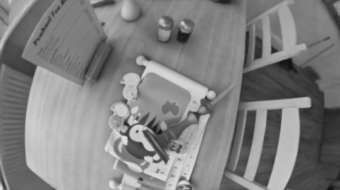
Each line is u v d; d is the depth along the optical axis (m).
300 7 0.861
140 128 0.288
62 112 0.225
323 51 1.167
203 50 0.381
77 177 0.207
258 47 1.520
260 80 1.429
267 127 1.369
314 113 1.879
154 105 0.309
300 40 1.294
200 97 0.341
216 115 0.362
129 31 0.318
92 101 0.263
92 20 0.188
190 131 0.324
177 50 0.355
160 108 0.312
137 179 0.251
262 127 0.461
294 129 0.335
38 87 0.195
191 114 0.283
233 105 0.384
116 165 0.241
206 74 0.371
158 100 0.313
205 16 0.406
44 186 0.340
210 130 0.350
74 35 0.155
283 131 0.371
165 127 0.305
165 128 0.304
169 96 0.318
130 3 0.265
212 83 0.373
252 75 1.397
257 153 0.440
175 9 0.374
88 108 0.257
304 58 1.585
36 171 0.135
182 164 0.301
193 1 0.403
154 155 0.284
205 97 0.360
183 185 0.283
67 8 0.105
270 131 1.378
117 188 0.244
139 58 0.296
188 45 0.368
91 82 0.268
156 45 0.337
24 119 0.288
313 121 1.845
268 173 1.297
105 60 0.287
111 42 0.297
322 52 1.186
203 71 0.370
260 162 1.274
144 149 0.280
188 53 0.364
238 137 0.565
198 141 0.329
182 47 0.361
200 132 0.334
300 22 1.038
